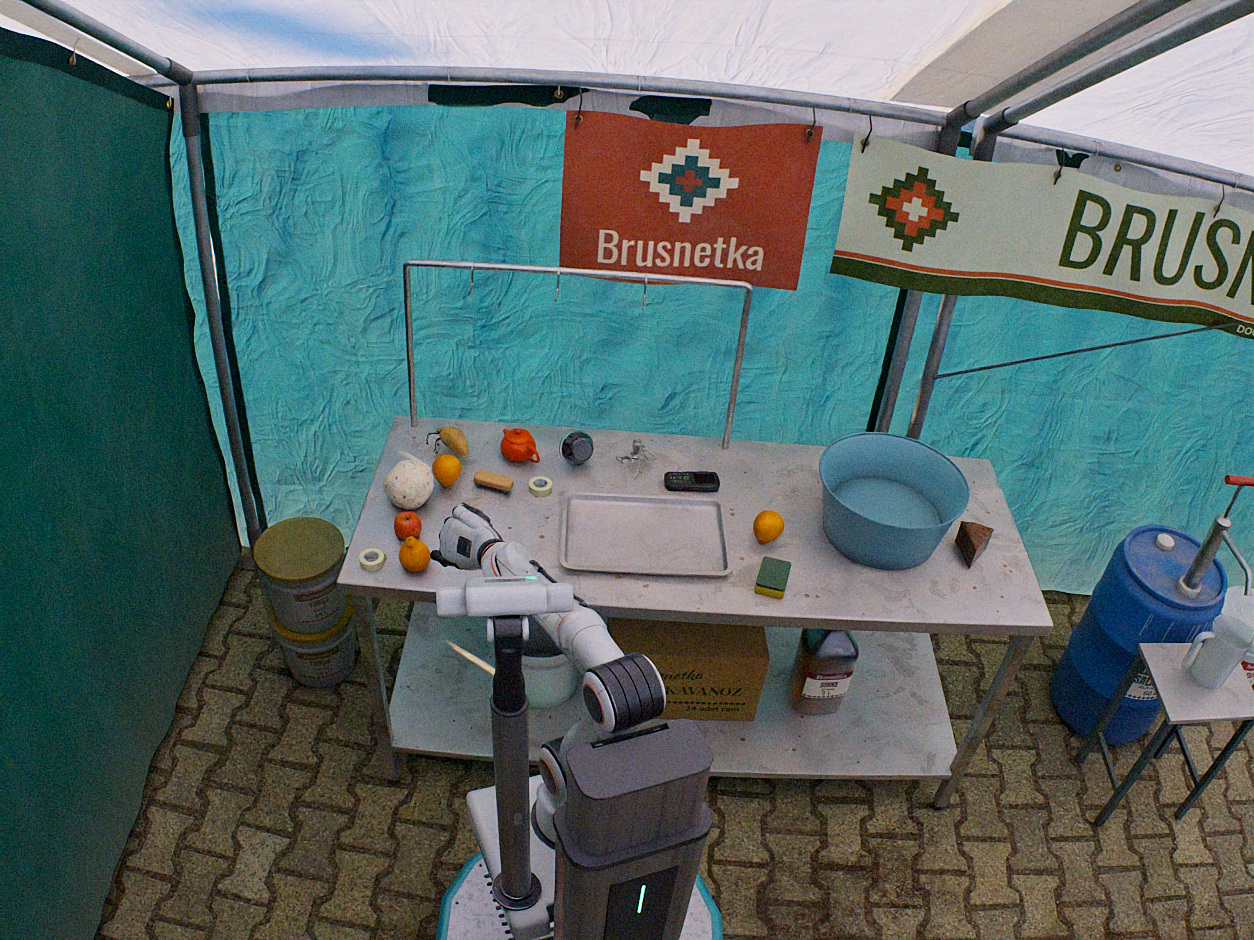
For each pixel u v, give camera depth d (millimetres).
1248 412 2870
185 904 2172
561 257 2542
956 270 2509
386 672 2896
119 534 2248
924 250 2476
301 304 2709
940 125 2298
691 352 2796
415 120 2377
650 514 2336
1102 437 2955
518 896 1637
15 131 1585
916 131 2348
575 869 1386
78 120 1821
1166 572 2575
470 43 1982
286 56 2140
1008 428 2940
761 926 2313
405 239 2589
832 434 2944
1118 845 2516
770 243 2491
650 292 2698
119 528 2248
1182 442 2968
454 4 1661
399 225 2567
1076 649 2821
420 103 2339
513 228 2566
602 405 2920
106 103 1912
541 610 1236
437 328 2767
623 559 2205
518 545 1758
